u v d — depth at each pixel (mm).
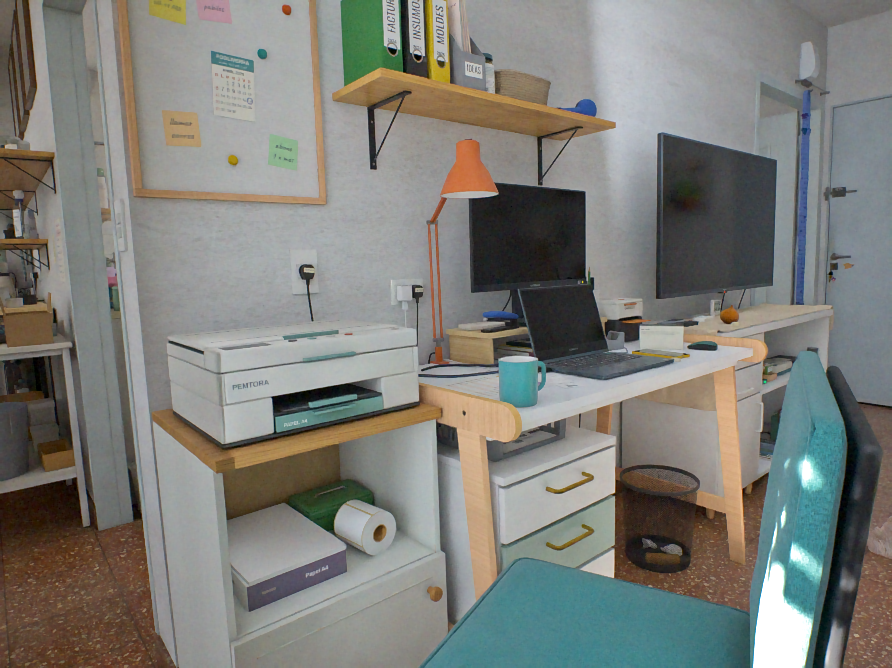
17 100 3153
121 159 1233
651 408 2346
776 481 700
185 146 1273
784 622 497
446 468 1293
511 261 1743
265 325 1433
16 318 2132
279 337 1095
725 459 1900
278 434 1026
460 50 1479
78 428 2283
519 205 1746
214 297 1347
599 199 2275
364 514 1251
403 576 1184
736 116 2985
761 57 3130
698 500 1991
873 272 3700
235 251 1371
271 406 1014
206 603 1062
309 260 1488
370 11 1371
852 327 3825
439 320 1793
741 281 2699
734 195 2588
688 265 2363
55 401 2807
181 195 1268
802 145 3560
